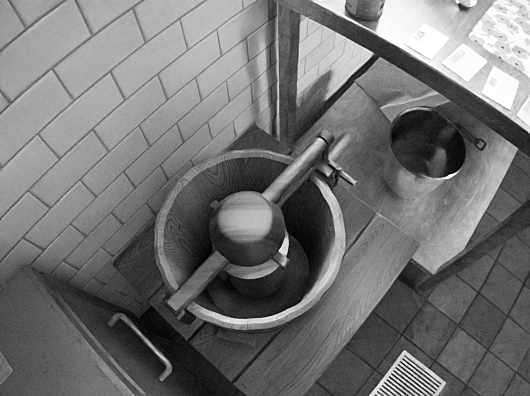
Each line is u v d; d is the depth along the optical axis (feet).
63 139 1.871
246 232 1.785
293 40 2.648
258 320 1.819
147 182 2.771
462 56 1.890
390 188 4.067
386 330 4.095
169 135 2.627
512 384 3.683
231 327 1.816
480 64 1.864
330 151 2.415
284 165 2.203
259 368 2.629
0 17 1.185
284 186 1.932
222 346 2.706
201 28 2.170
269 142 3.406
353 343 4.061
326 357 2.637
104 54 1.744
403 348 3.995
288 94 3.183
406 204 4.013
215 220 1.852
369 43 2.071
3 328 1.570
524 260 4.302
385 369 3.915
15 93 1.463
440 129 3.736
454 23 2.019
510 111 1.734
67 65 1.607
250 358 2.662
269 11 2.584
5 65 1.338
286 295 2.745
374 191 4.095
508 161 4.175
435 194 4.044
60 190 2.078
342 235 1.974
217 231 1.835
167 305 1.821
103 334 1.882
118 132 2.193
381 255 2.931
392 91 4.579
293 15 2.427
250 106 3.278
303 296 2.735
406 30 1.990
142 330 2.839
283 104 3.362
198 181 2.235
